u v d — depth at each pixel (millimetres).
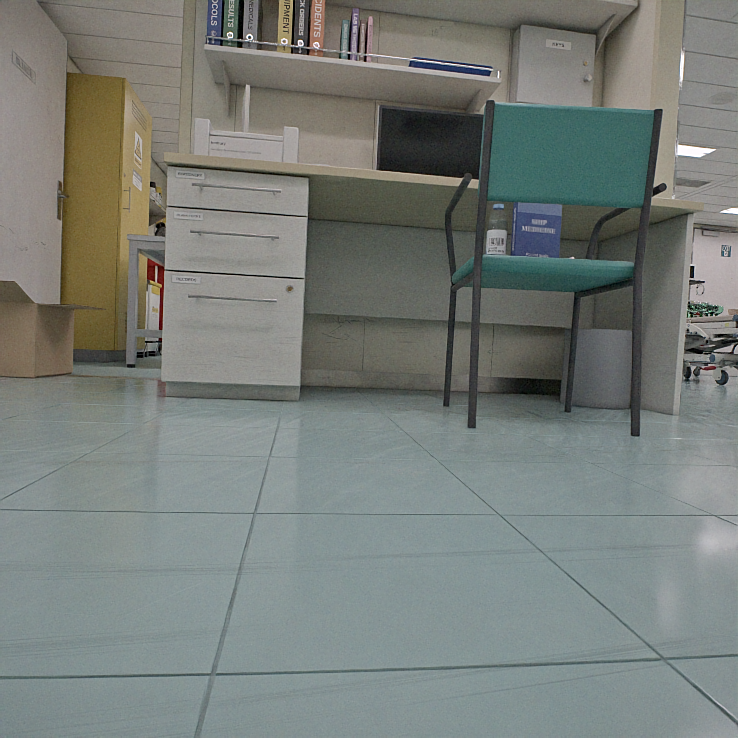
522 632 371
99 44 3299
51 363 2190
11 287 1956
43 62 2874
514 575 466
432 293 2293
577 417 1656
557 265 1368
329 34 2272
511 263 1369
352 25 2078
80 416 1208
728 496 771
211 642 341
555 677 321
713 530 613
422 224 2214
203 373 1630
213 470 782
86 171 3239
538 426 1414
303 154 2288
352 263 2243
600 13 2220
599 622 389
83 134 3224
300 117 2278
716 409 2153
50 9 2946
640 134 1291
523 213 1630
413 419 1432
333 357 2356
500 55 2370
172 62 3488
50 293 3098
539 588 442
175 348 1615
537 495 731
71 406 1359
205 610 381
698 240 6973
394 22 2303
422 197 1812
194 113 2223
